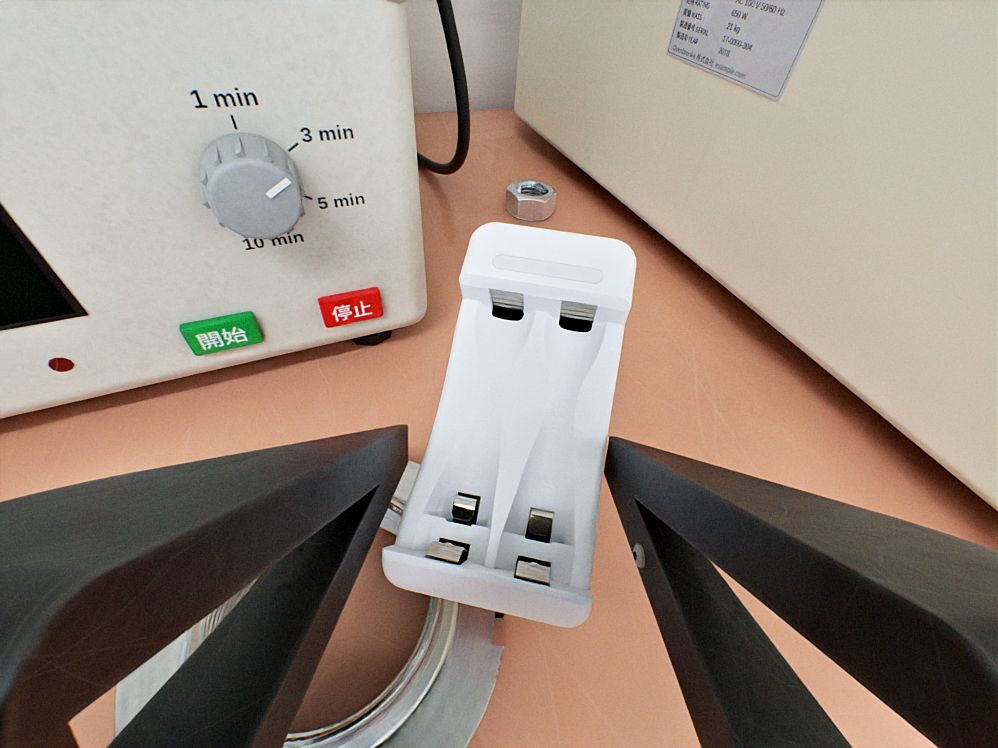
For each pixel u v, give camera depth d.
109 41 0.096
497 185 0.322
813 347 0.187
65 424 0.162
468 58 0.401
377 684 0.117
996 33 0.119
